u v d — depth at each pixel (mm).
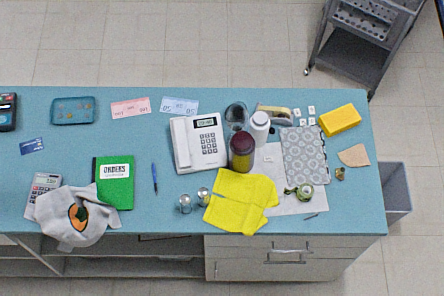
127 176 1788
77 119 1902
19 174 1801
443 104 3019
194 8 3333
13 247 2168
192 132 1822
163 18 3291
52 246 2122
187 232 1714
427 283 2535
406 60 3163
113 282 2517
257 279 2414
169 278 2530
